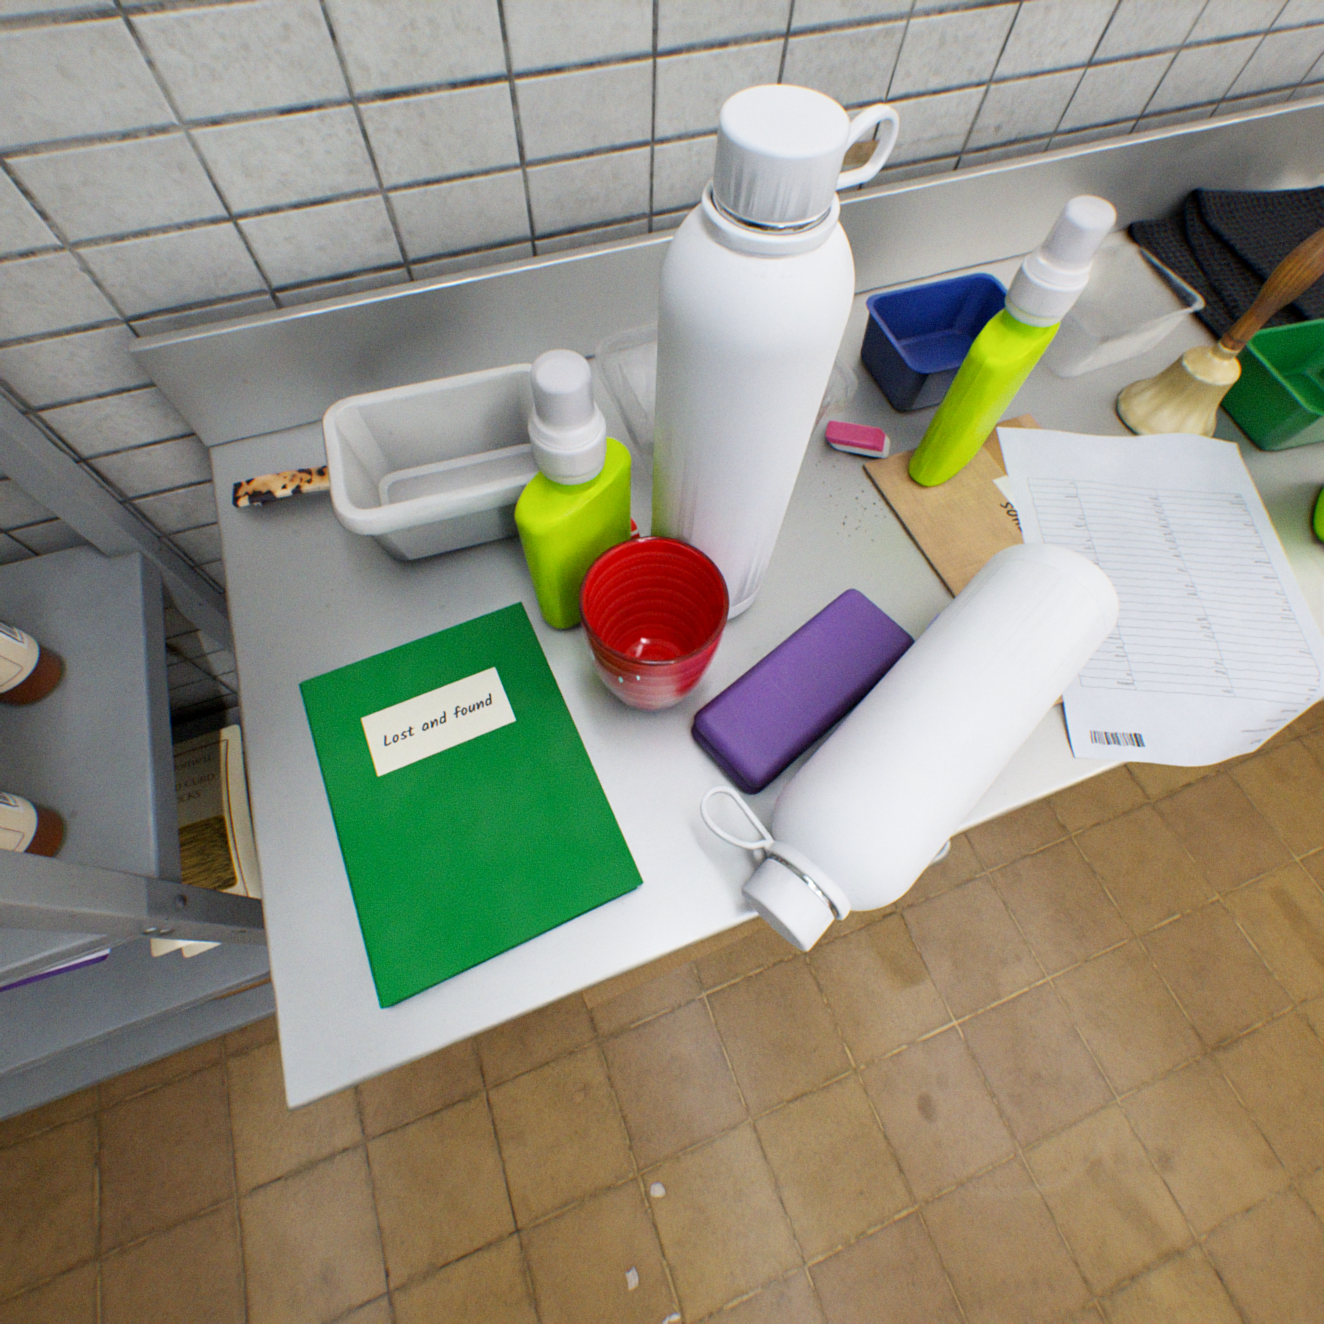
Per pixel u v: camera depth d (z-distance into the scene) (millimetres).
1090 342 602
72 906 368
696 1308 951
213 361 463
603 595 390
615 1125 1044
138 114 364
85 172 377
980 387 425
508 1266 965
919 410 558
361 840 375
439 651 429
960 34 484
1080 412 562
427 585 468
